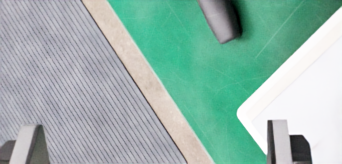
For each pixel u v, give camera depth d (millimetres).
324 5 410
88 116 1706
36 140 279
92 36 1632
